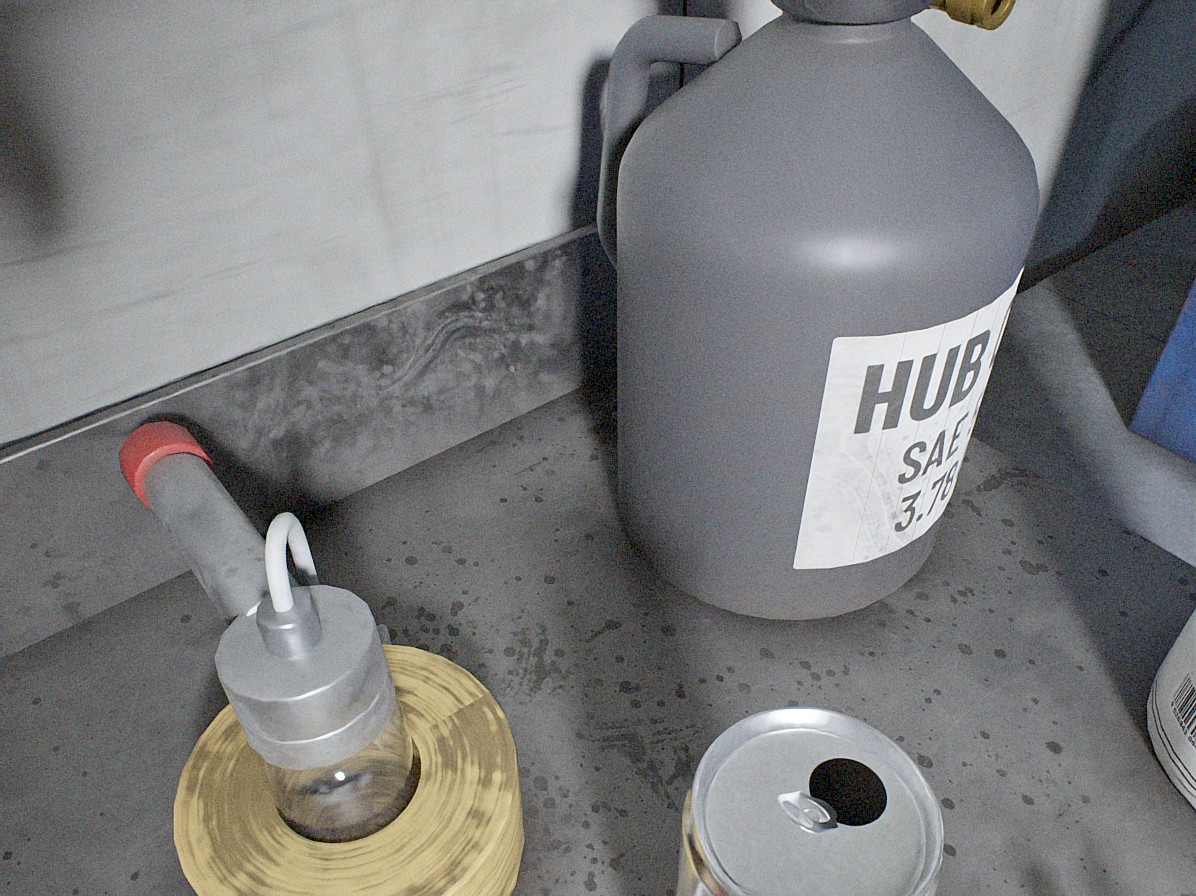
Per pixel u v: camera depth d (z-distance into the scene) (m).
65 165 0.388
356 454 0.519
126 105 0.390
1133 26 0.818
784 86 0.339
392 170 0.476
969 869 0.370
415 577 0.487
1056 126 0.831
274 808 0.340
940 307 0.346
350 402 0.497
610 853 0.378
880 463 0.391
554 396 0.587
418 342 0.503
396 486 0.536
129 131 0.396
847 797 0.259
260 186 0.441
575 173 0.546
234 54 0.404
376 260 0.499
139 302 0.437
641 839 0.382
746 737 0.238
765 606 0.450
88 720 0.430
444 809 0.338
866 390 0.363
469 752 0.355
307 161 0.448
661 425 0.415
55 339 0.423
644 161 0.371
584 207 0.563
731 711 0.424
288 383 0.469
